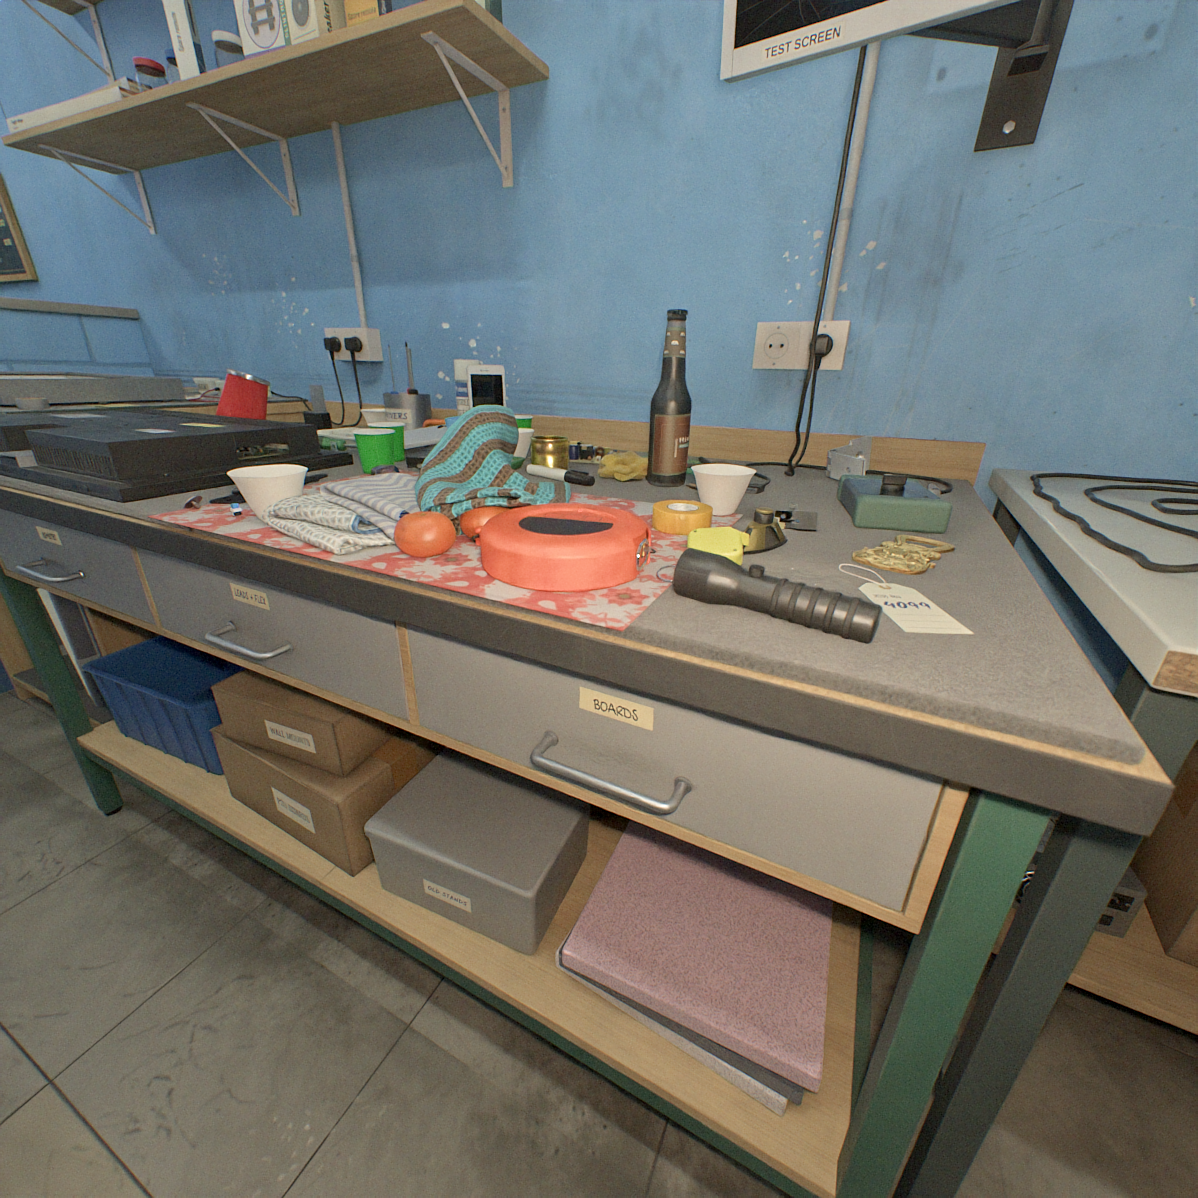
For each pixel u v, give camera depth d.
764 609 0.379
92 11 1.429
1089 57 0.709
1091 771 0.267
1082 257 0.770
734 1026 0.593
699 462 0.996
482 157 1.103
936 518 0.584
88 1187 0.694
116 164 1.511
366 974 0.926
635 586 0.436
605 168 1.007
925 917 0.407
